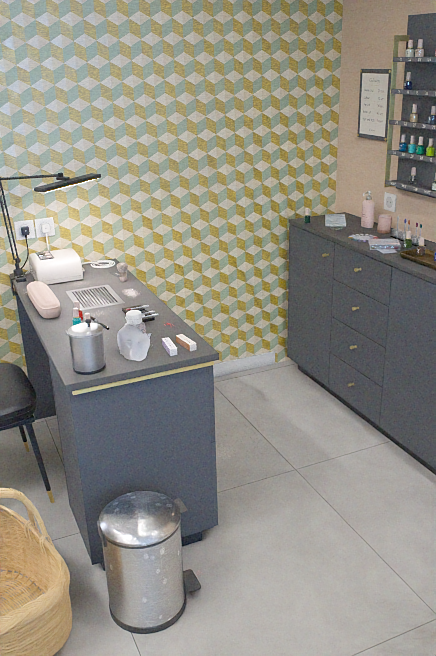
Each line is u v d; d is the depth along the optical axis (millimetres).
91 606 2122
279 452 2925
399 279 2628
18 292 2731
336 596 2134
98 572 2265
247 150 3245
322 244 3112
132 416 2076
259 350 3694
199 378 2130
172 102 3010
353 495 2624
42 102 2782
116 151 2984
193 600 2136
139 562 1904
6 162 2807
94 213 3042
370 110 3111
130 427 2087
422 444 2679
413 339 2614
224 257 3399
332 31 3209
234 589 2176
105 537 1922
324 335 3246
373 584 2177
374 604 2097
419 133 2837
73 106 2840
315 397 3383
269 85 3174
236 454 2920
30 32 2669
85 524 2184
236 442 3011
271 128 3256
